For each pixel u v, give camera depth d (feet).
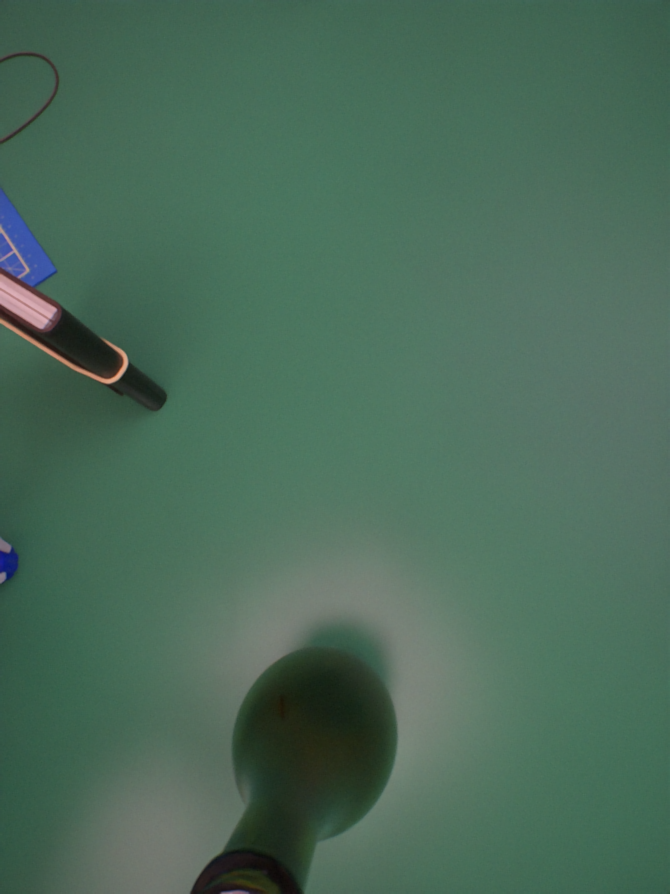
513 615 1.466
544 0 1.848
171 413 1.617
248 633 1.487
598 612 1.458
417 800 1.389
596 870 1.340
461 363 1.608
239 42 1.868
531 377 1.591
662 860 1.338
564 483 1.528
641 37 1.802
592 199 1.694
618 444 1.542
